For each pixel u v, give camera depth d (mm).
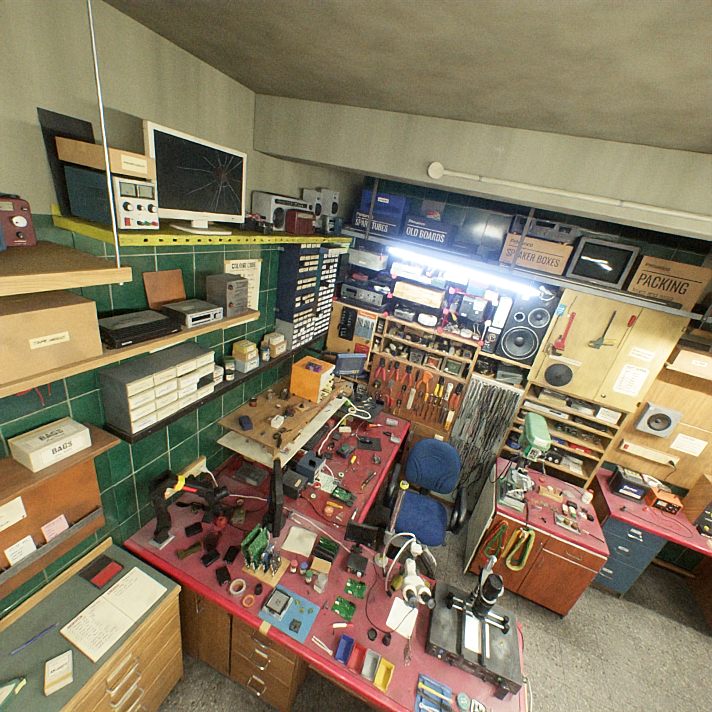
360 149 1549
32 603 1369
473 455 3150
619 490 2797
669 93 834
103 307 1281
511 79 940
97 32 1019
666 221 1252
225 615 1659
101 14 1015
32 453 1076
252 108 1651
